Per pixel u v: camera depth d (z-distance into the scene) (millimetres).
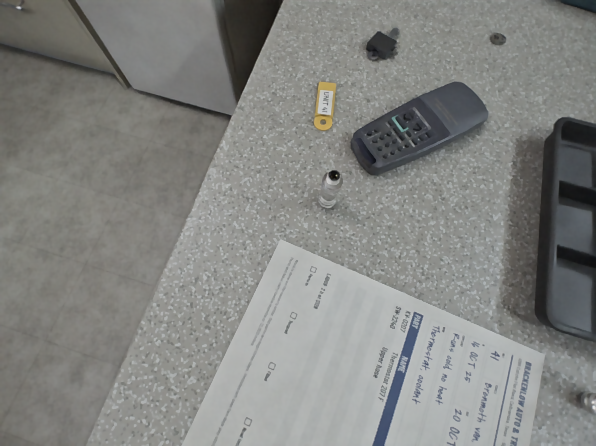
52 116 1488
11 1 1218
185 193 1374
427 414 281
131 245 1297
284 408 280
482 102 368
